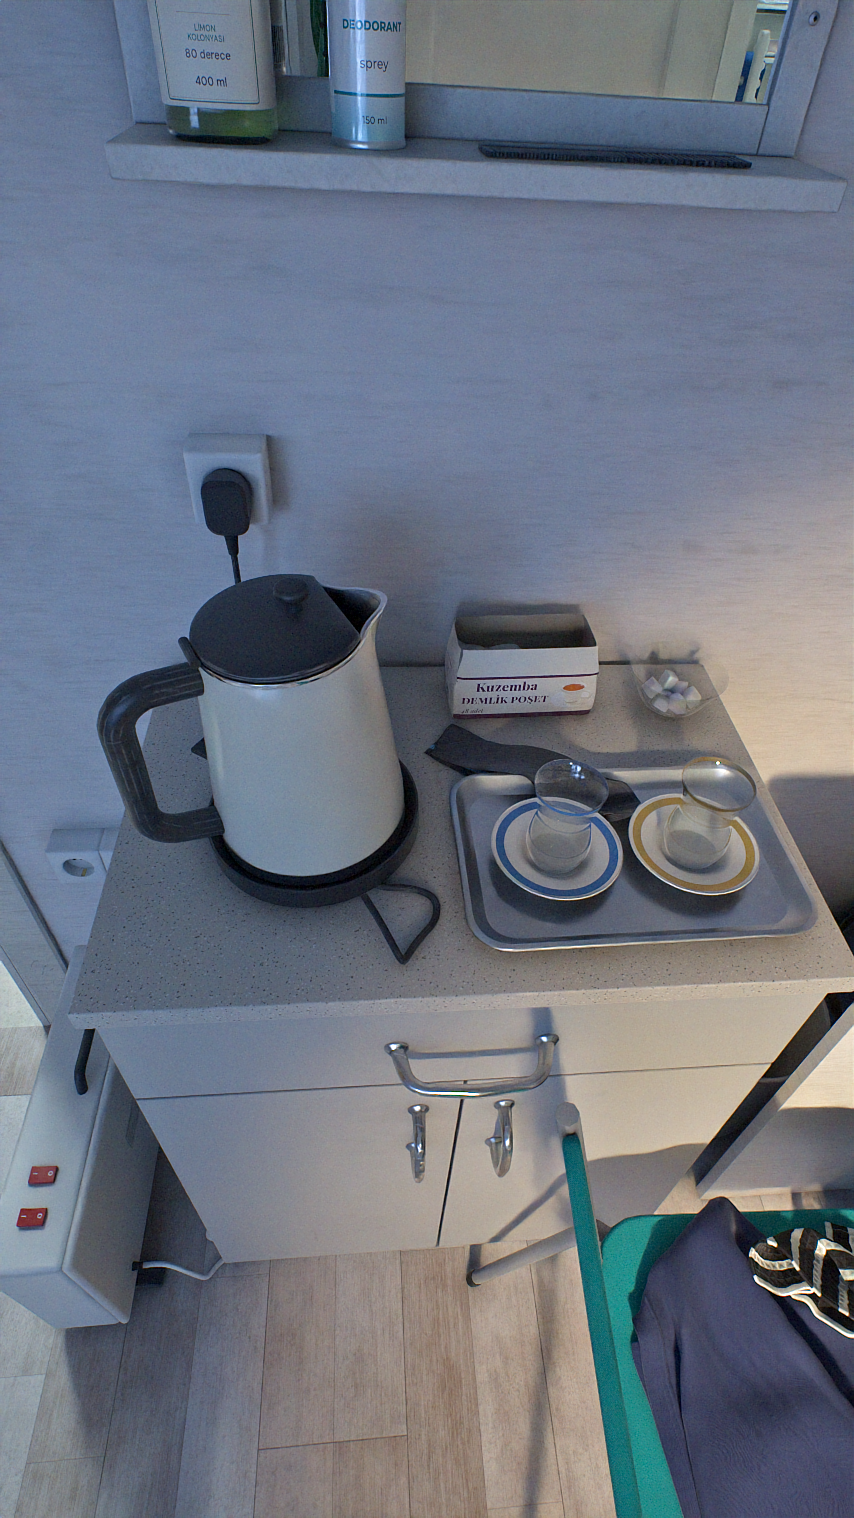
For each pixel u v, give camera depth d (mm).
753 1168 1137
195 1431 1001
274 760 530
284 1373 1048
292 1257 1076
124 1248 1041
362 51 453
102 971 579
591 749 779
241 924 614
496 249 602
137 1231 1099
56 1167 926
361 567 787
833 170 584
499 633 810
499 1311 1109
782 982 603
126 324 619
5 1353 1048
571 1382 1056
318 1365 1055
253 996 571
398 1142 805
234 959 592
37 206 561
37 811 996
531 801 697
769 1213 806
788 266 626
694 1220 779
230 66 444
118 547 751
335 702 517
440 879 655
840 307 651
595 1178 938
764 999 644
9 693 863
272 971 586
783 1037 699
